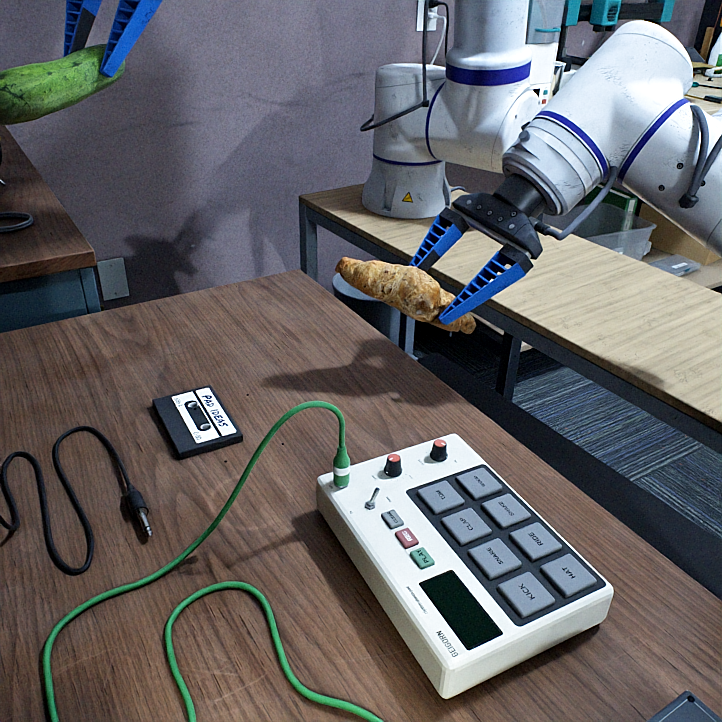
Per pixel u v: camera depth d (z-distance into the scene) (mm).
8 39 1507
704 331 1067
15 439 673
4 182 1147
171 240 1917
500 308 1136
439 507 543
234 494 536
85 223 1773
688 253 2528
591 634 498
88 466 641
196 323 883
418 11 1987
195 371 786
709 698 458
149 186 1816
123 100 1686
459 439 626
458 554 507
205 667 468
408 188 1446
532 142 701
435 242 799
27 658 470
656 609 519
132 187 1794
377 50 1981
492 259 710
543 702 453
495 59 1216
